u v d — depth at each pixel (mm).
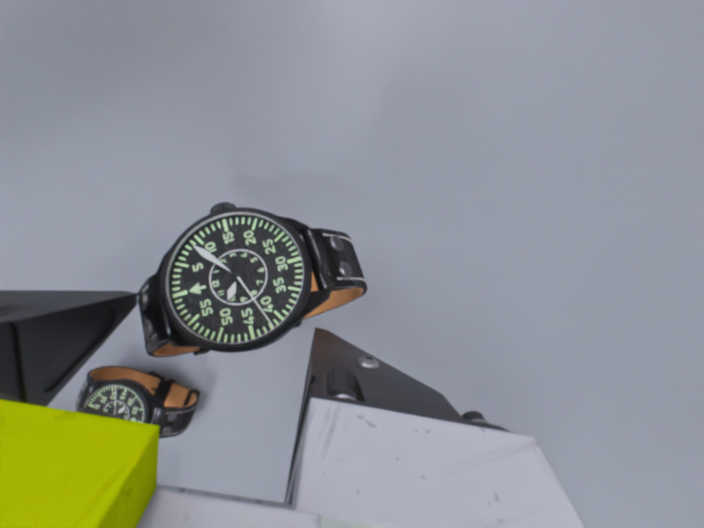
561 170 313
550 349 302
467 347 299
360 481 52
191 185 298
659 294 309
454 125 311
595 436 299
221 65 306
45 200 292
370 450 57
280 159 303
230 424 287
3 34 300
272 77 307
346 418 62
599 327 305
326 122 306
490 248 305
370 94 310
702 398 305
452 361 298
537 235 308
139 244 293
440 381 296
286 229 106
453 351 298
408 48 314
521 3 321
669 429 302
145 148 298
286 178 302
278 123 305
